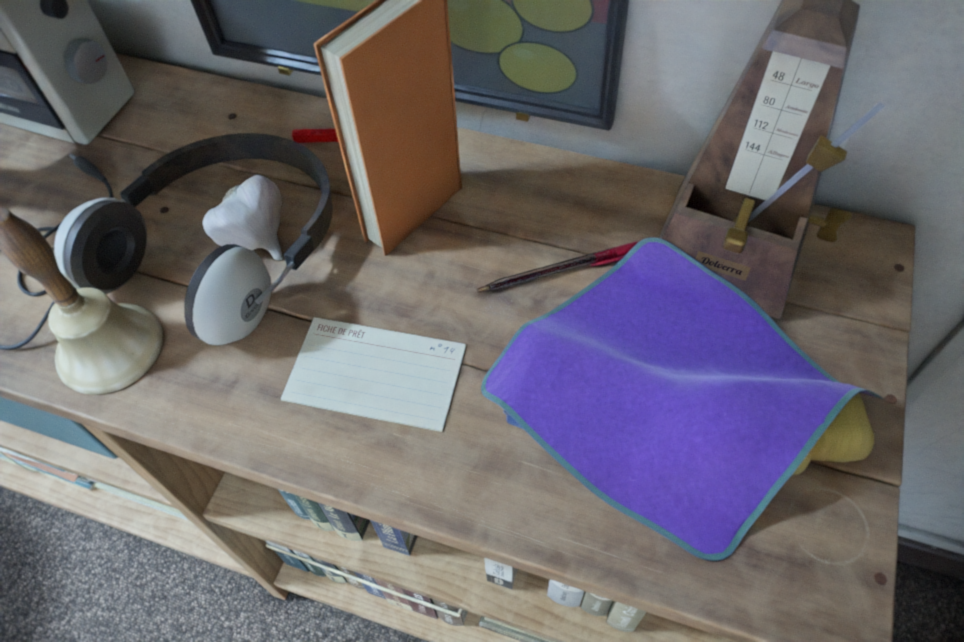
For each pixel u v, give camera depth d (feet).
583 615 2.592
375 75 1.658
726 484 1.639
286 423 1.839
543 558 1.645
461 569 2.688
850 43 1.476
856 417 1.658
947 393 2.735
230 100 2.469
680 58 1.971
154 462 2.445
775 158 1.718
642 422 1.727
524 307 1.998
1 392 1.937
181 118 2.431
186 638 3.825
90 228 1.883
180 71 2.555
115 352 1.869
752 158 1.745
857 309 1.961
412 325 1.979
